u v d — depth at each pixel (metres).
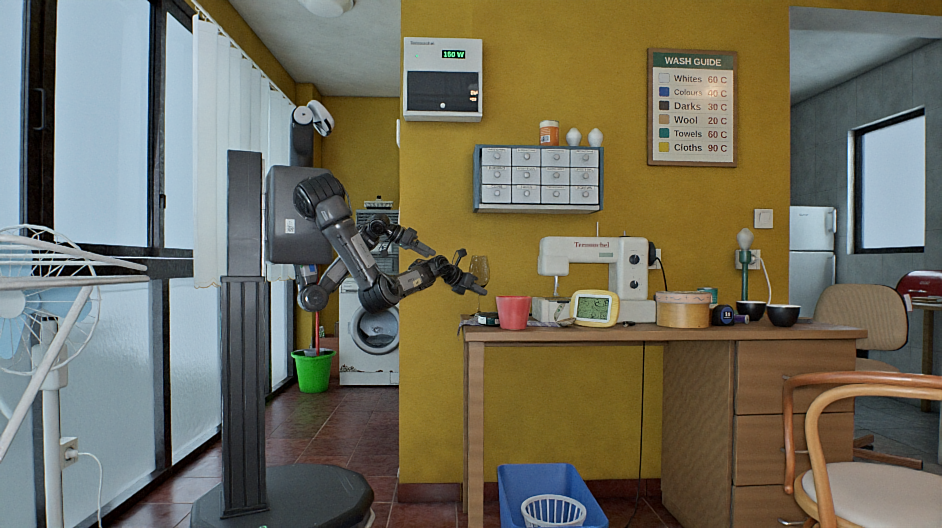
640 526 1.831
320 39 3.347
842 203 4.048
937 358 3.217
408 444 2.025
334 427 2.952
